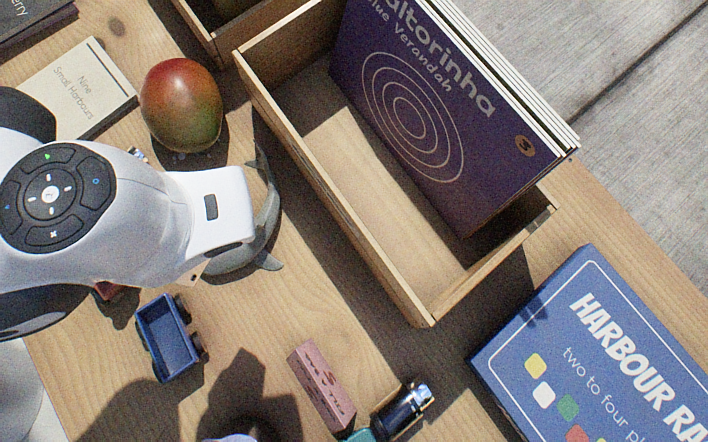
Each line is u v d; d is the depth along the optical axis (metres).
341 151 0.905
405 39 0.732
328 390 0.737
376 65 0.820
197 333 0.778
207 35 0.867
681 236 1.580
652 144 1.694
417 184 0.879
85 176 0.392
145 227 0.423
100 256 0.396
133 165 0.428
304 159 0.754
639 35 1.854
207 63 0.978
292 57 0.898
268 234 0.830
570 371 0.741
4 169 0.441
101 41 0.991
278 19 0.954
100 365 0.778
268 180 0.873
